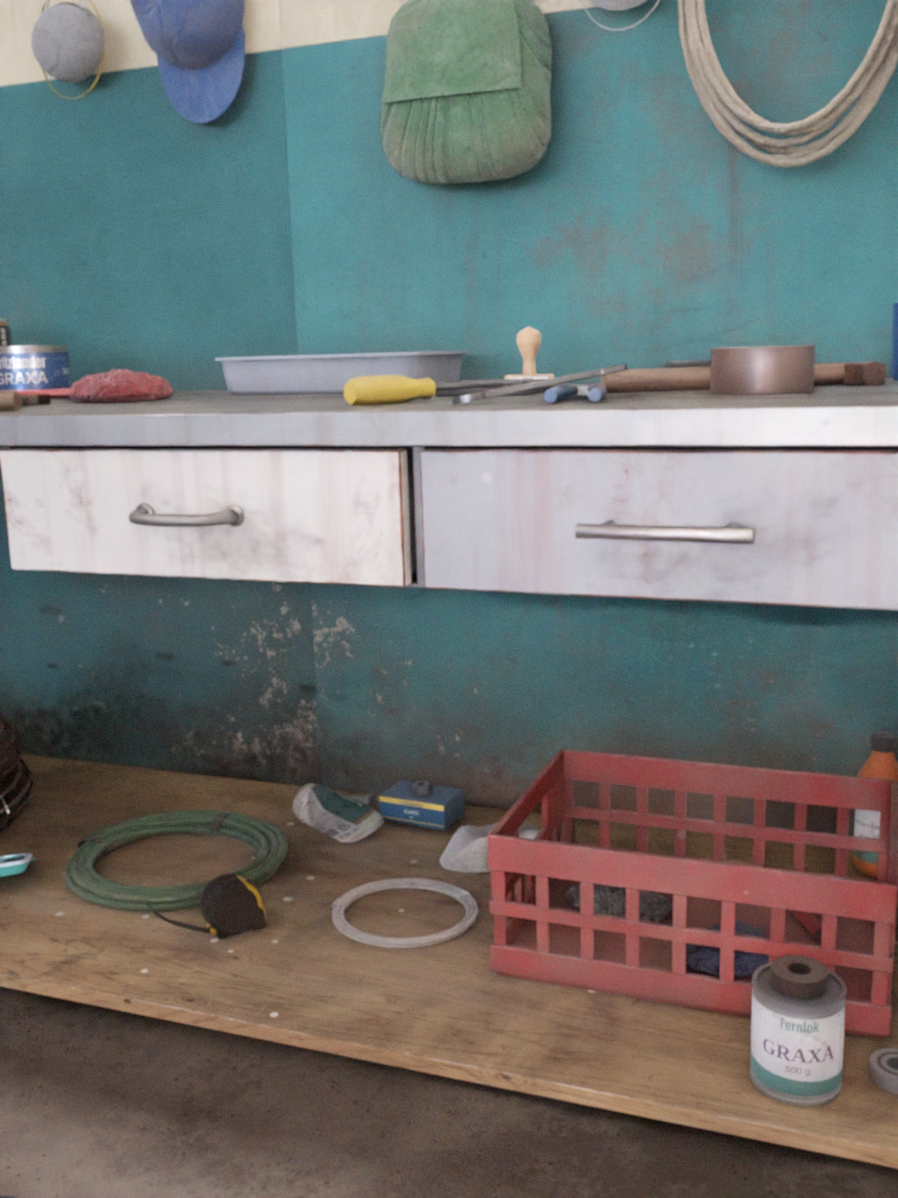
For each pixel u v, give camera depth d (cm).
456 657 181.9
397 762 189.4
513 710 180.3
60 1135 141.5
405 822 175.6
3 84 190.1
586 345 165.0
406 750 188.4
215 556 112.4
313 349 180.0
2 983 136.5
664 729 172.3
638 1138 137.9
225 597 194.7
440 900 151.0
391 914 147.6
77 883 155.3
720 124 145.5
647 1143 137.0
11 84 189.6
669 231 158.0
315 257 176.8
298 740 195.3
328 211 174.6
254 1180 132.8
